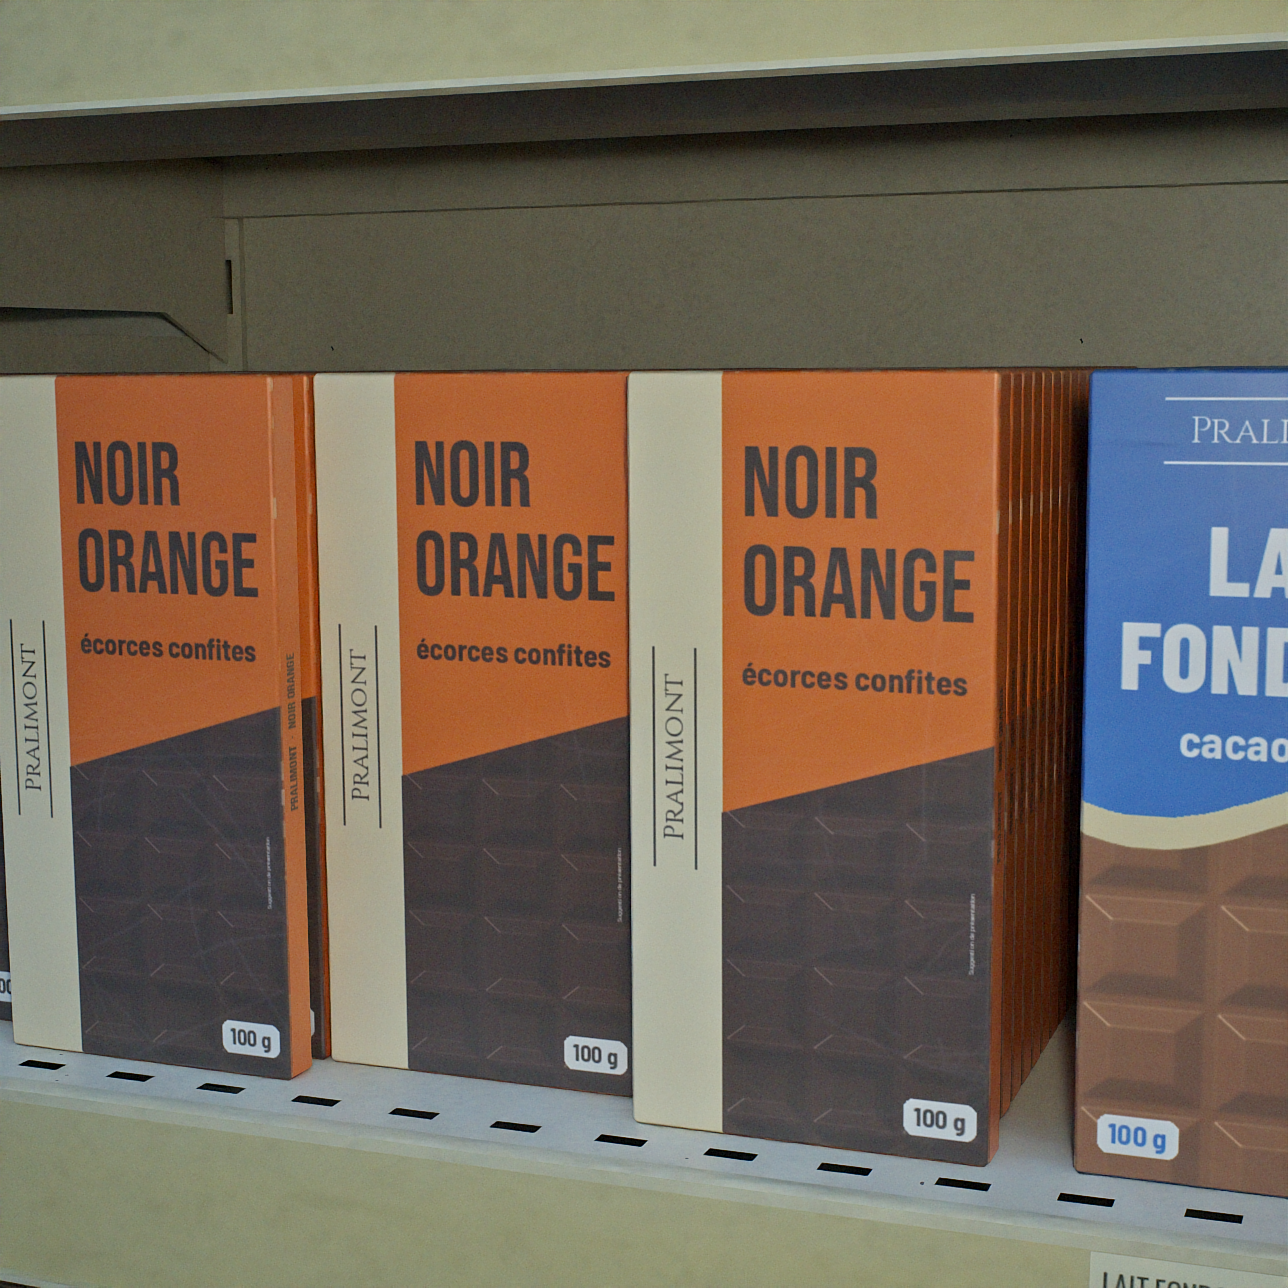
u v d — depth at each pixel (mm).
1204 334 821
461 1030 505
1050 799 515
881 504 438
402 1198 459
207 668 498
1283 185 804
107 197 876
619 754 482
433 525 491
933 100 591
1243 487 415
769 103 607
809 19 394
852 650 444
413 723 499
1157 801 428
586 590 480
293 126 660
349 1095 495
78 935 521
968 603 434
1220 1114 432
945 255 852
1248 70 559
